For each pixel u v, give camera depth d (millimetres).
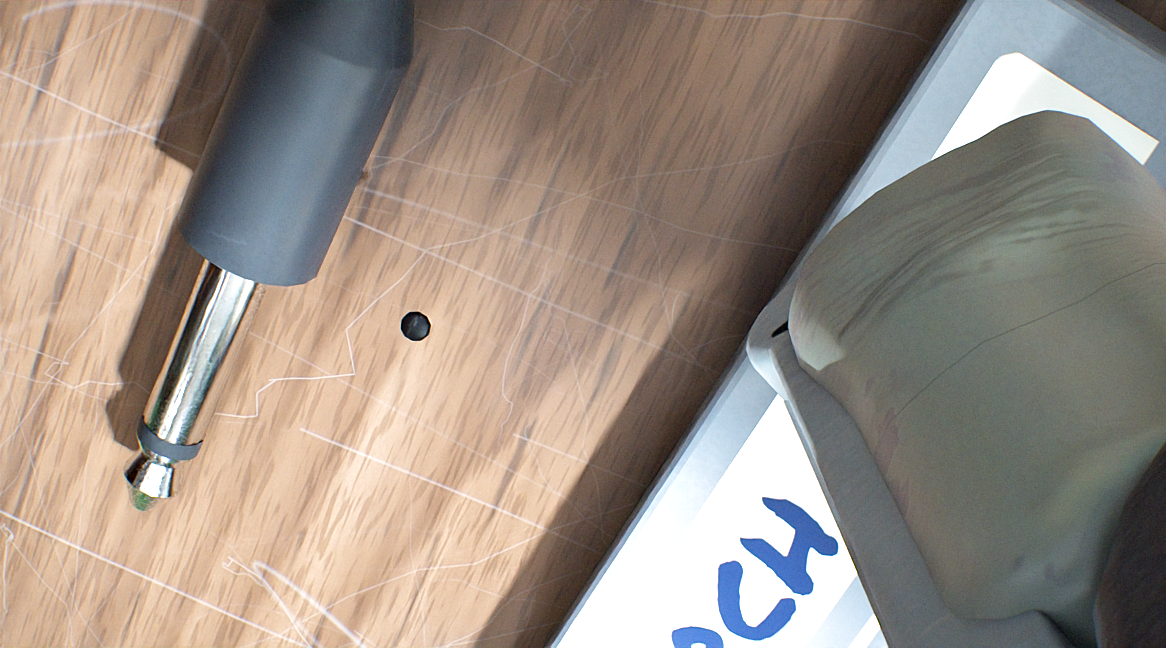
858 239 70
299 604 228
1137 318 58
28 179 218
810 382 69
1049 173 66
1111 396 55
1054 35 180
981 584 52
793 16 194
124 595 233
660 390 210
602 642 211
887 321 65
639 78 200
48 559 234
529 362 212
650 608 208
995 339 61
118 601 233
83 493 230
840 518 62
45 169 217
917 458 59
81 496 230
